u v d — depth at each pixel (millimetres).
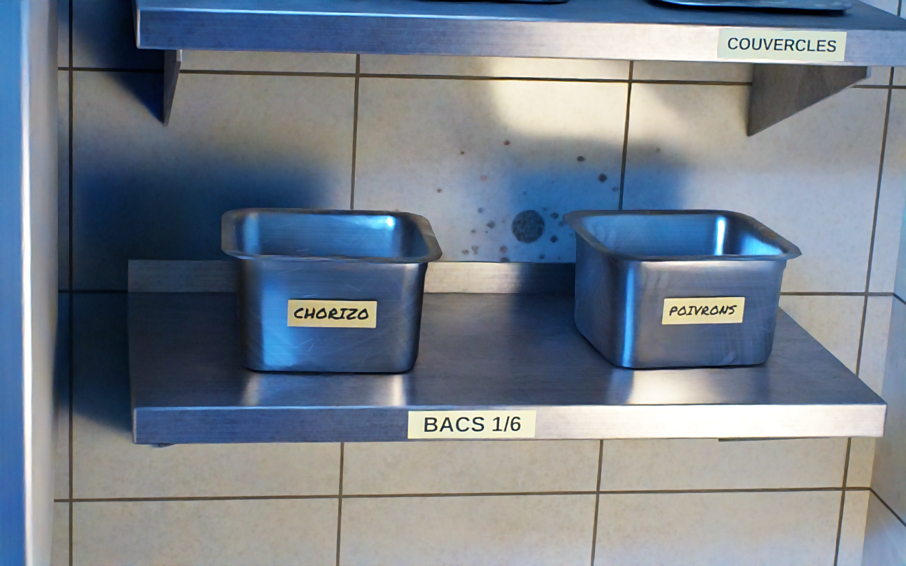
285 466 1839
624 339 1617
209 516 1840
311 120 1751
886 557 1905
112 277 1761
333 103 1750
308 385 1547
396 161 1774
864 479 1943
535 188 1803
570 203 1813
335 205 1776
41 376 1206
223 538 1849
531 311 1773
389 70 1750
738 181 1833
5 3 977
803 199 1849
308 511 1855
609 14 1482
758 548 1945
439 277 1809
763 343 1645
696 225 1748
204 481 1830
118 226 1749
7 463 1044
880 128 1842
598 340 1655
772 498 1932
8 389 1033
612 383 1590
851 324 1893
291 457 1837
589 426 1542
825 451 1927
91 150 1726
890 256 1880
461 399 1534
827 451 1927
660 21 1462
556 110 1786
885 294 1890
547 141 1792
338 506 1859
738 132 1820
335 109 1752
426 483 1867
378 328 1566
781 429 1570
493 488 1880
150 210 1750
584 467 1889
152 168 1740
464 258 1811
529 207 1807
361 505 1863
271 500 1846
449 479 1870
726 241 1748
